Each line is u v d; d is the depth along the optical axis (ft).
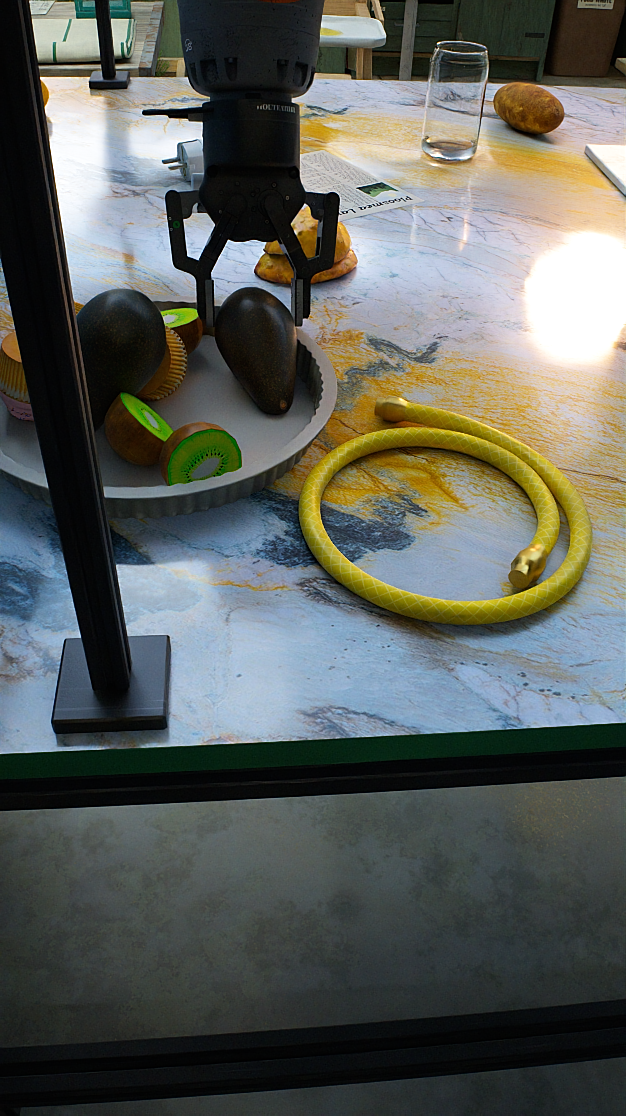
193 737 1.524
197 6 1.967
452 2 14.386
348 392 2.358
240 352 2.237
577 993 3.866
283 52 1.999
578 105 4.528
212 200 2.195
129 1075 2.908
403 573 1.849
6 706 1.555
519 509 2.021
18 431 2.161
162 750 1.514
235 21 1.948
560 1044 3.032
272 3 1.939
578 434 2.256
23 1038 3.635
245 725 1.547
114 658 1.488
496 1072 3.613
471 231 3.204
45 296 1.037
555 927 4.091
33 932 3.974
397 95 4.503
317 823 4.453
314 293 2.781
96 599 1.409
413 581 1.832
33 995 3.768
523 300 2.807
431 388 2.390
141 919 4.045
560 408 2.344
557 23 15.090
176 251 2.221
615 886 4.253
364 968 3.920
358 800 4.561
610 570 1.880
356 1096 3.528
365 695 1.607
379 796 4.583
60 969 3.857
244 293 2.266
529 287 2.879
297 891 4.180
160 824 4.412
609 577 1.864
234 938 3.999
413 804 4.555
